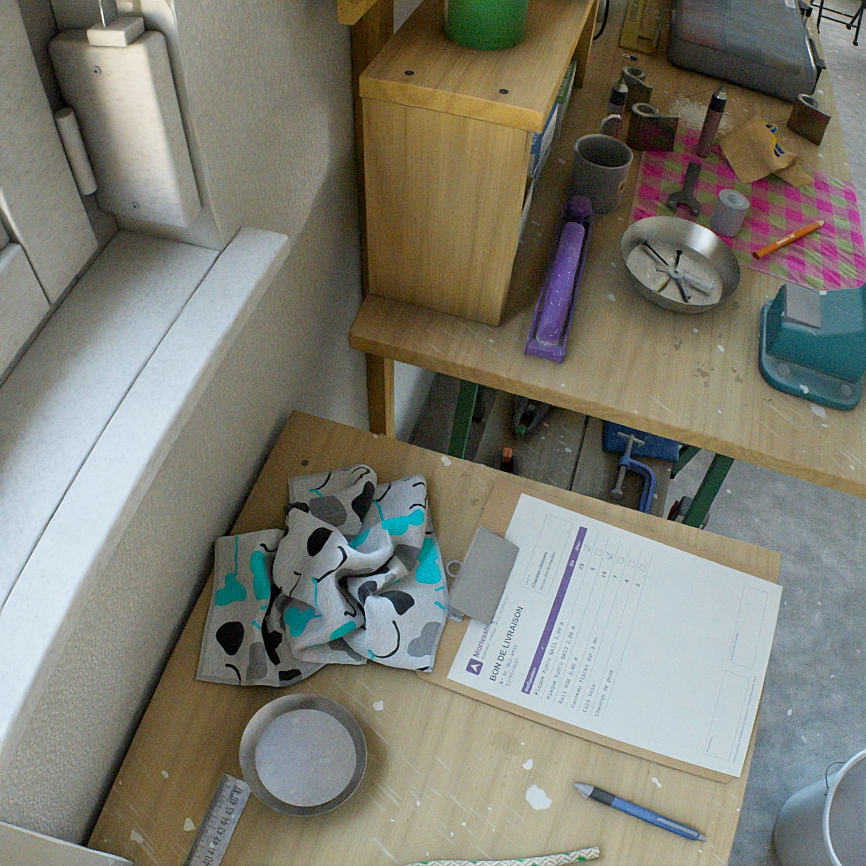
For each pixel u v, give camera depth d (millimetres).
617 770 618
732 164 996
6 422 485
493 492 771
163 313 541
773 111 1111
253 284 558
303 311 803
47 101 428
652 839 581
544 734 638
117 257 574
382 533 688
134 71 417
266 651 671
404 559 719
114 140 473
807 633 1495
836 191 994
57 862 466
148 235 589
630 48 1186
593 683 661
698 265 864
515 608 702
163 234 587
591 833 587
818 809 1091
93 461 470
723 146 996
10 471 464
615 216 927
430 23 666
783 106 1125
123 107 445
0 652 396
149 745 621
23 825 474
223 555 711
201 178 520
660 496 1397
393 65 616
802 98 1045
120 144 475
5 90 386
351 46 691
